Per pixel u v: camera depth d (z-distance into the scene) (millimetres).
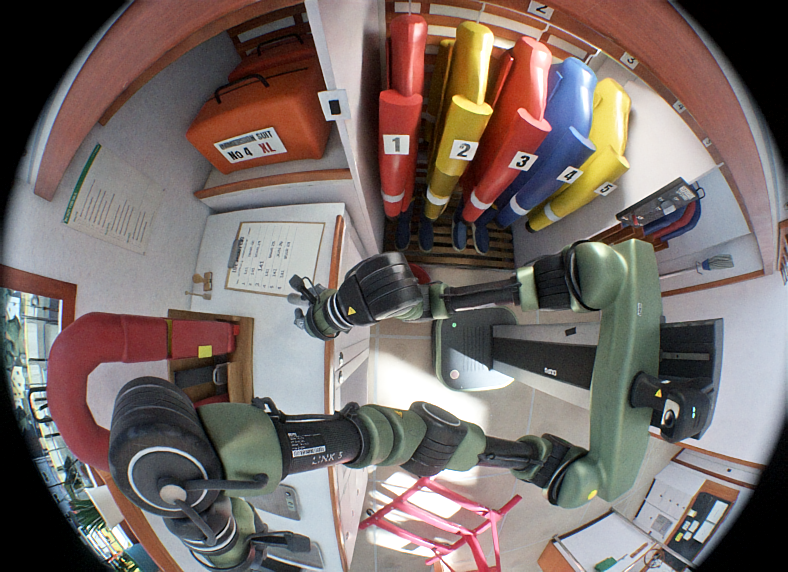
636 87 261
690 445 353
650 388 196
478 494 1269
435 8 340
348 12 188
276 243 591
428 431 278
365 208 716
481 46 294
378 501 1257
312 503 489
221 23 81
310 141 469
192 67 261
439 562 1082
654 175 354
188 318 409
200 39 88
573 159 440
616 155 391
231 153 447
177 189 439
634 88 272
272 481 102
